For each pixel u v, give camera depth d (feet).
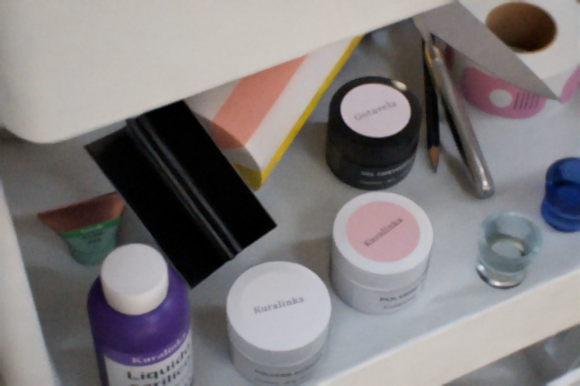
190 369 1.912
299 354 1.897
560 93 2.291
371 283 1.989
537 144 2.293
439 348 1.872
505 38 2.418
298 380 1.965
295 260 2.127
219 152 2.011
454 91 2.233
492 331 1.920
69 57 1.024
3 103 1.066
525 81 2.173
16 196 2.189
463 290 2.102
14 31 0.981
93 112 1.090
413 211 2.036
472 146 2.198
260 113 2.058
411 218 2.027
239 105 2.044
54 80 1.036
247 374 1.965
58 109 1.066
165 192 2.104
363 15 1.166
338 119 2.147
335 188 2.220
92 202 2.029
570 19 2.319
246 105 2.048
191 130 2.037
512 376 3.028
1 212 1.290
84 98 1.071
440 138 2.295
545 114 2.324
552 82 2.247
